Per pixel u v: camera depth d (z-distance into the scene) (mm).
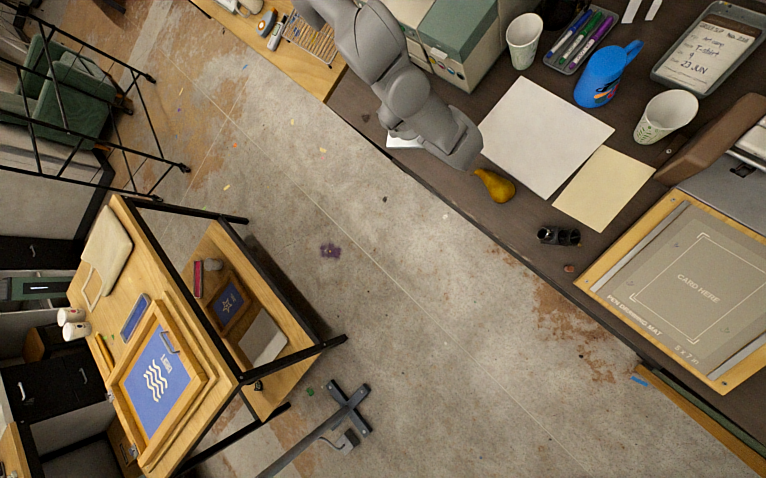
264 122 2295
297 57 1118
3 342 2540
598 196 697
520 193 770
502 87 800
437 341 1646
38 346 2402
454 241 1631
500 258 1527
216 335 1253
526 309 1465
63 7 4015
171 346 1248
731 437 722
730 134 503
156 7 3026
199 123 2639
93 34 3599
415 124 464
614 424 1298
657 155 655
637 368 1254
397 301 1758
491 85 813
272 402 1795
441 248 1660
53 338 2836
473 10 653
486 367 1532
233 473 2265
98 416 2460
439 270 1659
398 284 1760
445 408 1611
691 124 633
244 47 2432
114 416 2612
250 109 2368
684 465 1197
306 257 2061
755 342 555
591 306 694
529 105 762
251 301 1895
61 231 3235
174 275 1372
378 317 1806
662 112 624
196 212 1935
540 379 1426
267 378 1820
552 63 743
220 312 2025
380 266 1816
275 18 1170
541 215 747
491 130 800
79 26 3776
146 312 1284
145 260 1400
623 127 683
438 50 722
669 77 647
